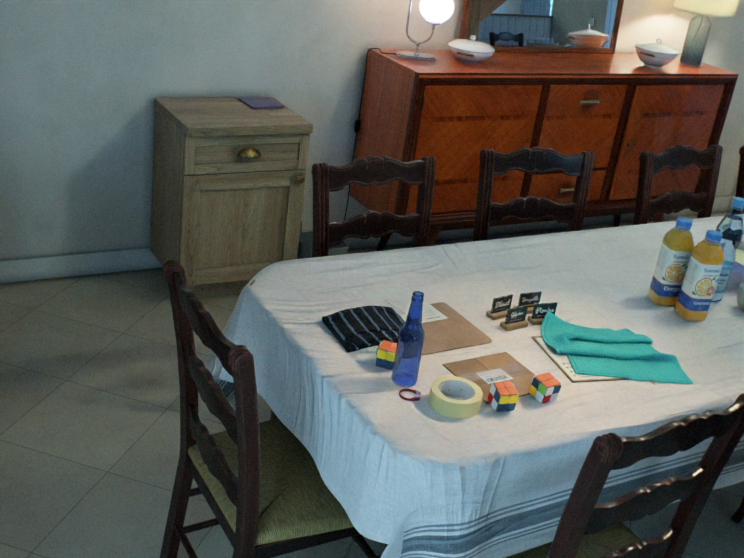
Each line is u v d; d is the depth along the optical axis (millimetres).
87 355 3541
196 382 2144
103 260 4157
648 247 3161
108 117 3910
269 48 4125
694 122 4959
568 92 4458
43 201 3928
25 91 3706
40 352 3519
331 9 4189
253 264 4061
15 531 2643
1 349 3504
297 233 4100
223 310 4007
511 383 2111
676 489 1947
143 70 3897
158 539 2686
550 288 2758
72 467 2930
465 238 5121
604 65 4682
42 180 3889
